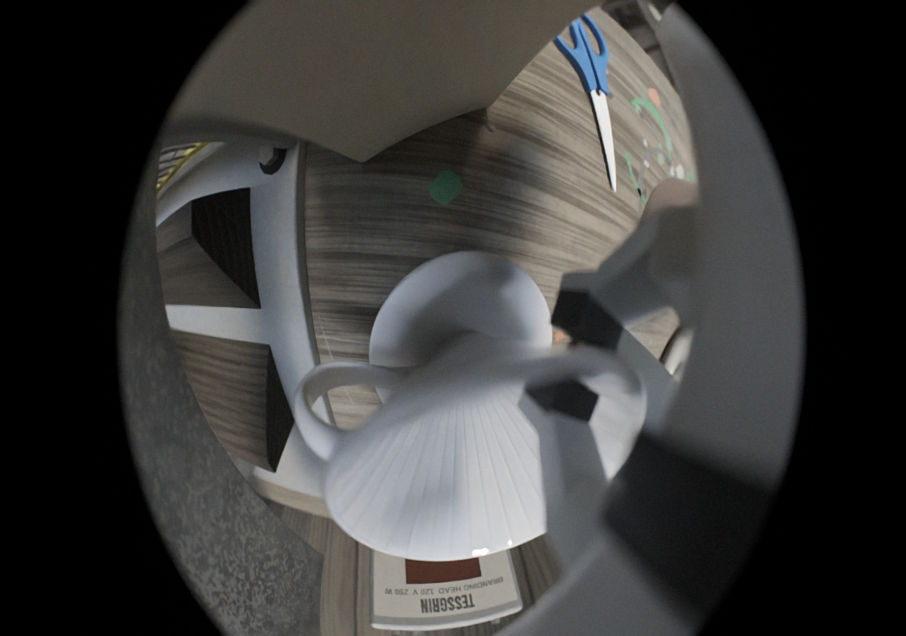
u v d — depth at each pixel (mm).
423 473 93
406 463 86
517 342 53
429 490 92
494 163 109
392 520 72
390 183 105
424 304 98
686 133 90
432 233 122
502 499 99
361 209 108
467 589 105
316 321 131
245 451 95
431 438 104
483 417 120
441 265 92
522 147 106
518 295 104
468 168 108
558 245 137
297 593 52
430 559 77
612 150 104
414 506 83
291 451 170
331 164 92
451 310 100
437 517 89
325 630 118
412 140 96
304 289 113
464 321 103
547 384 52
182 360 78
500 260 96
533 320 112
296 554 69
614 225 135
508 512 95
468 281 97
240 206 67
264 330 112
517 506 95
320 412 151
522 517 92
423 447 98
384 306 96
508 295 103
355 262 120
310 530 257
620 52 64
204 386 88
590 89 82
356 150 73
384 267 125
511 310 106
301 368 131
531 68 81
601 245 141
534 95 90
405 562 115
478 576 114
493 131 99
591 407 51
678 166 110
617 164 113
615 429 62
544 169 113
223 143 52
